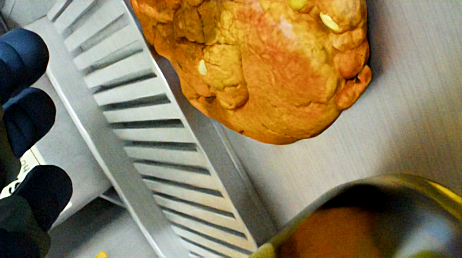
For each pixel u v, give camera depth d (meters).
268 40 0.128
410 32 0.119
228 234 0.268
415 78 0.127
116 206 0.393
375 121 0.149
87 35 0.264
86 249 0.348
